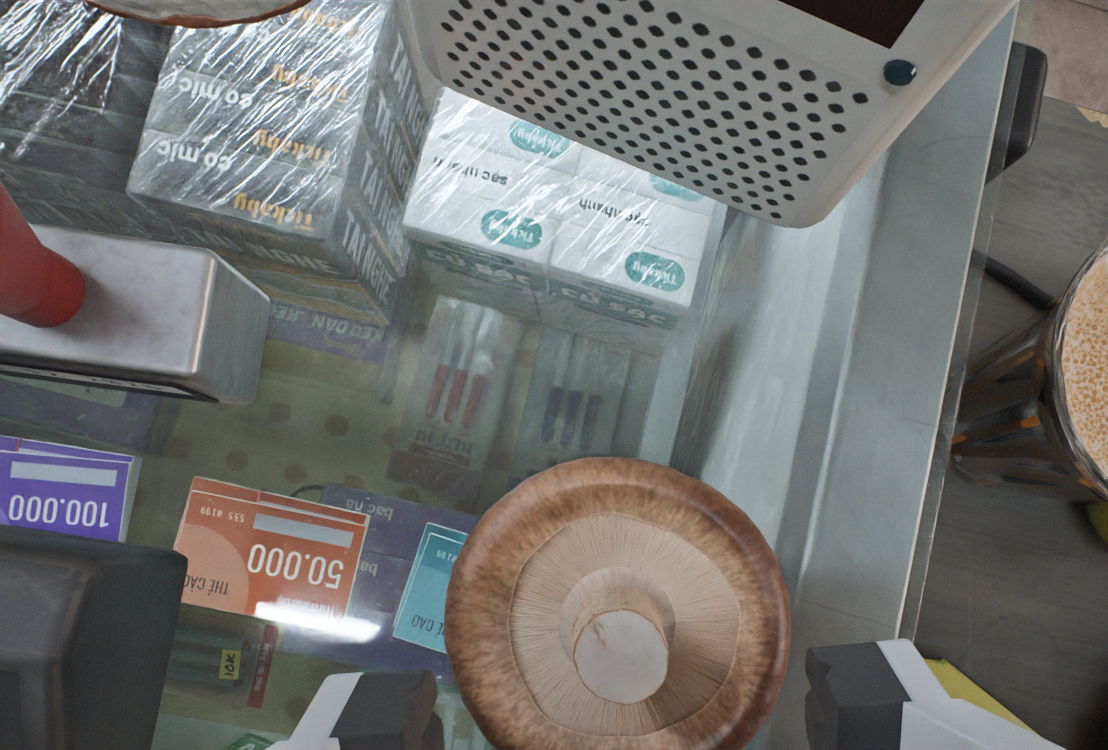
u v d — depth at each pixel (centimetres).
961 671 33.2
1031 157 35.4
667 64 12.4
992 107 18.7
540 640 13.9
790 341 28.4
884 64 10.8
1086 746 33.5
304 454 62.6
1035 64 24.1
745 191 15.3
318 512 39.0
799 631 17.2
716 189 15.7
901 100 11.5
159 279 12.5
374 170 32.4
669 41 11.9
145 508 61.0
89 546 13.0
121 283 12.4
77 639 11.5
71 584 11.5
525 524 13.5
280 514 38.6
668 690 13.8
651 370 66.2
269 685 61.0
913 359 18.0
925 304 18.1
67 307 12.0
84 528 37.6
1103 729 33.7
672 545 13.9
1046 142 35.6
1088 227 35.5
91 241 12.4
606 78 13.4
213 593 38.0
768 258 36.0
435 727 11.8
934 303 18.1
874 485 17.6
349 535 38.9
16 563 11.5
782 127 12.9
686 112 13.5
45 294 11.5
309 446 62.7
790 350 28.1
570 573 14.0
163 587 13.9
